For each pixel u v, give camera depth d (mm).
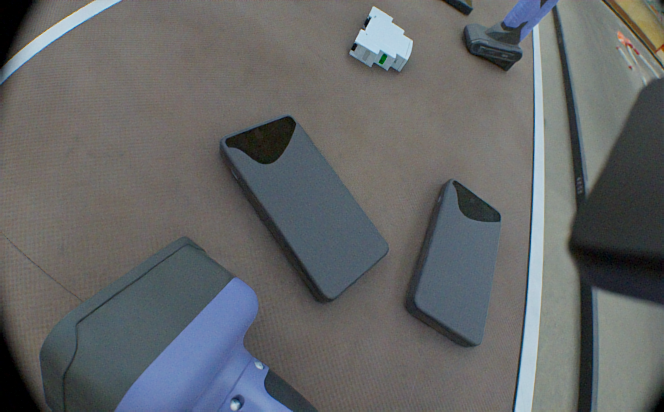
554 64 2996
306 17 356
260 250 219
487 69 481
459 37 492
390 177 297
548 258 1604
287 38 326
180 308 121
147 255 188
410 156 321
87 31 236
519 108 468
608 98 3362
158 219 200
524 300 301
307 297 217
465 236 281
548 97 2532
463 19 534
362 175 285
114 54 238
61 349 87
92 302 101
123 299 109
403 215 283
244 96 271
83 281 167
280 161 238
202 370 111
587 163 2309
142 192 203
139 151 214
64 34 226
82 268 170
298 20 347
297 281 219
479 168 359
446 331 238
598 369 1311
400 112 346
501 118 430
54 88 205
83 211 183
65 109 203
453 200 295
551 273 1562
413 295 236
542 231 355
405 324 238
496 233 299
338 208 240
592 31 4749
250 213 227
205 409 121
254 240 220
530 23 439
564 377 1302
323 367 201
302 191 234
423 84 388
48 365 87
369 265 229
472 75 451
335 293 210
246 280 206
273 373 147
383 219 273
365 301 233
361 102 327
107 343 95
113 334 98
